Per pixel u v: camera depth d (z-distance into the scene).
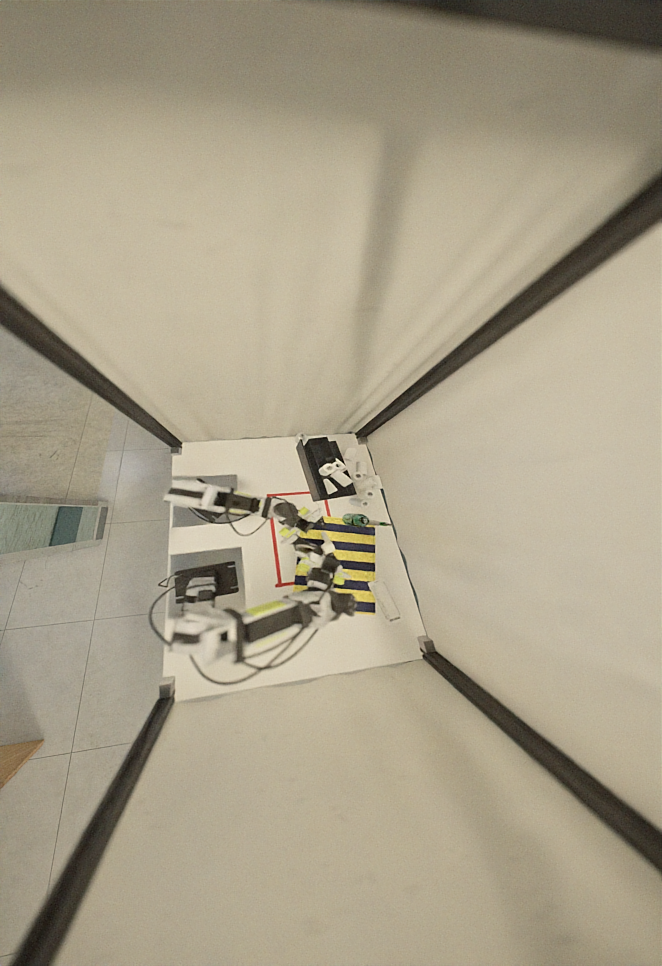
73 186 0.243
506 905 0.314
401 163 0.246
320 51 0.182
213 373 0.573
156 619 1.356
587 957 0.275
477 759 0.493
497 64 0.196
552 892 0.322
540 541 0.463
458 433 0.621
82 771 1.100
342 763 0.505
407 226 0.306
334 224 0.296
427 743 0.528
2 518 0.940
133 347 0.470
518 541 0.504
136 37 0.170
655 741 0.348
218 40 0.175
